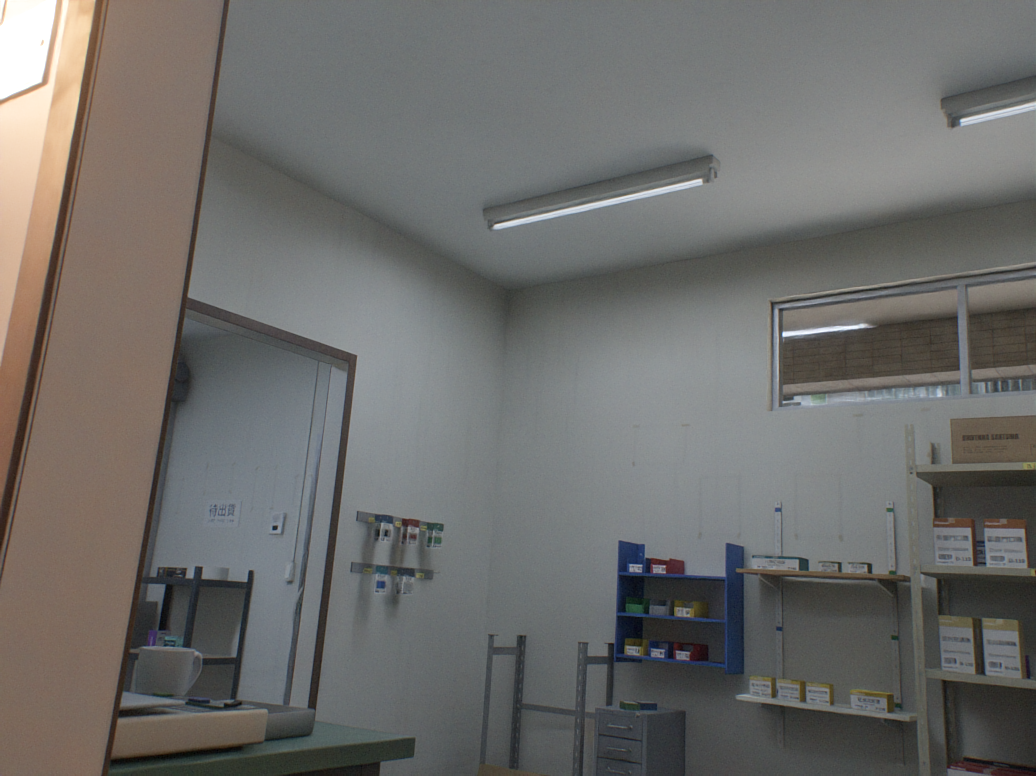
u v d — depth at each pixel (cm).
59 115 88.9
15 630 78.9
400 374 518.3
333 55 361.3
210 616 697.5
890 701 411.3
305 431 687.1
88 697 83.3
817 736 441.4
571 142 413.6
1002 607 411.6
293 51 360.8
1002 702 403.9
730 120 388.3
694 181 421.9
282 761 127.7
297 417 695.5
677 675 485.6
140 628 722.1
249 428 723.0
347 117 405.9
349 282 493.1
